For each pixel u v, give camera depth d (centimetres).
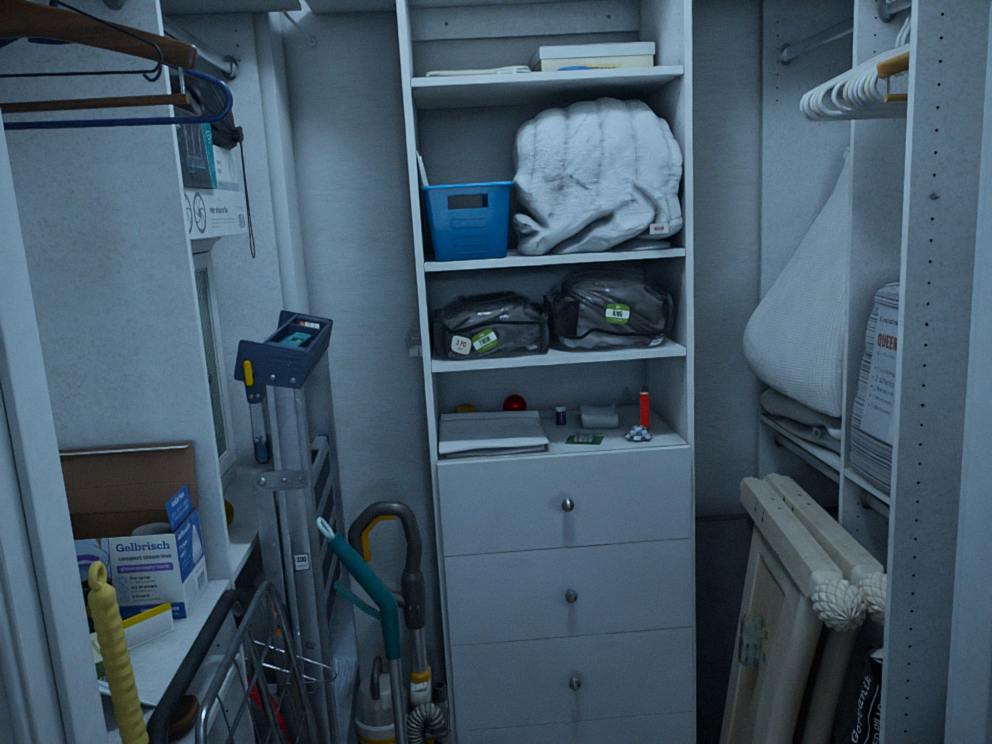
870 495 176.4
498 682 190.9
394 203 207.9
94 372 128.1
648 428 196.4
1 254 66.0
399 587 228.8
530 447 185.3
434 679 235.1
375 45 200.1
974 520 78.4
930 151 117.0
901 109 142.2
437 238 174.0
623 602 188.8
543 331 179.6
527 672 190.8
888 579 131.2
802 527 179.1
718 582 228.2
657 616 190.1
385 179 206.6
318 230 208.0
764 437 225.1
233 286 190.8
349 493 222.4
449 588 185.4
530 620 188.2
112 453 130.2
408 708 179.6
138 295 126.2
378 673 175.4
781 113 208.0
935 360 123.4
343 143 204.2
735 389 223.5
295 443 147.2
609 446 185.2
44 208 122.8
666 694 194.3
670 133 173.8
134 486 130.8
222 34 179.9
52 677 71.6
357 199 207.1
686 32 166.4
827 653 167.7
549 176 171.5
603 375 220.4
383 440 220.1
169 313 127.0
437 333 179.7
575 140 171.3
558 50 183.2
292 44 198.9
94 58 119.1
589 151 170.7
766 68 205.5
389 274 211.4
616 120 172.0
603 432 196.2
